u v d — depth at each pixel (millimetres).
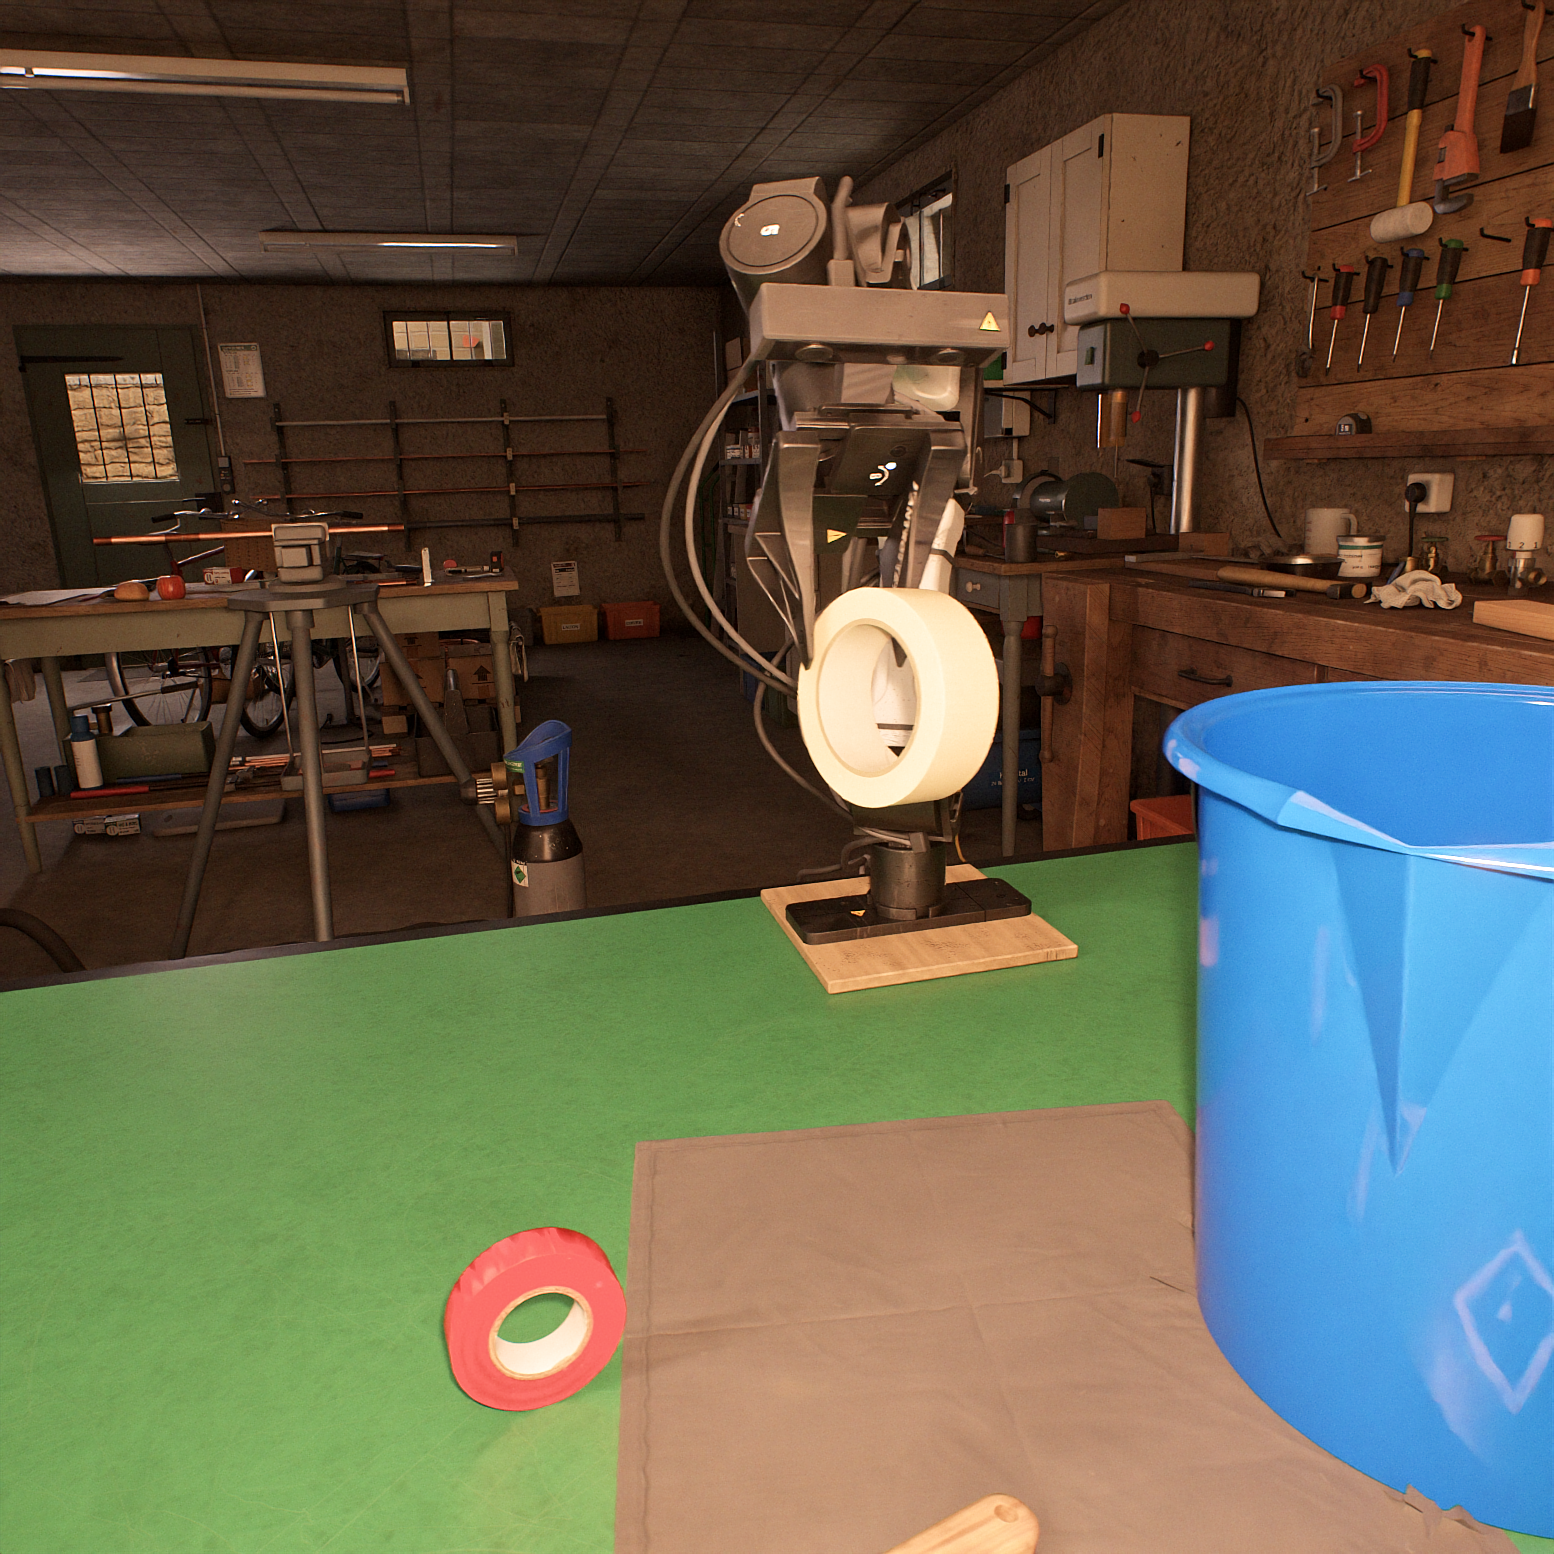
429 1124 705
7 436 6981
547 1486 451
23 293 6832
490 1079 755
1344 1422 443
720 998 859
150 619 3430
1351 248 2369
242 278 6888
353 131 4046
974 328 559
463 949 964
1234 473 2875
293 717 5687
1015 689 3193
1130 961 898
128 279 6793
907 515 619
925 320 554
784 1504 439
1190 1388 486
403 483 7612
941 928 945
